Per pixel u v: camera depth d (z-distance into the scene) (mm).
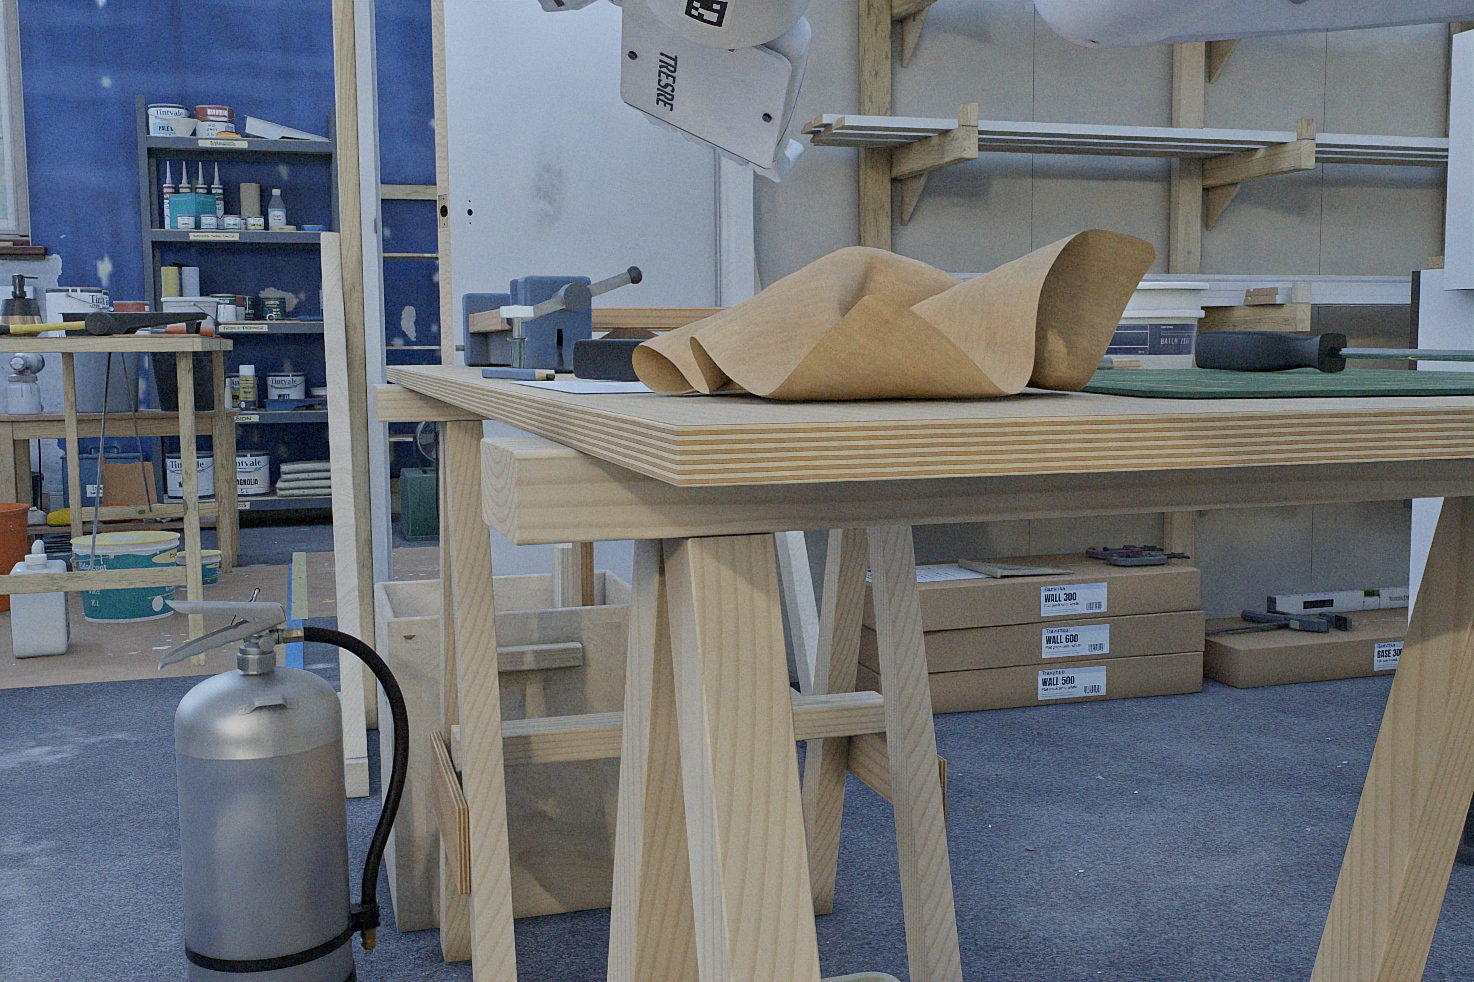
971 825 2361
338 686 3364
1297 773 2629
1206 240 3580
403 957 1869
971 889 2085
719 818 588
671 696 681
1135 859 2200
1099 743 2836
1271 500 699
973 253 3402
